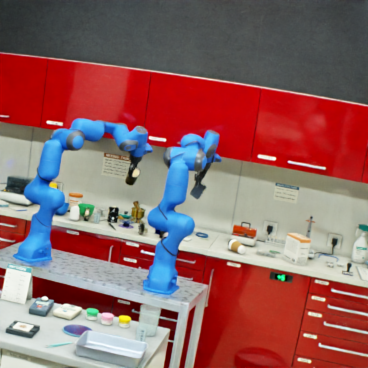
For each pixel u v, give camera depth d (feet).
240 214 15.157
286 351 13.615
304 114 13.288
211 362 14.172
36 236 13.214
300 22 13.978
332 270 13.334
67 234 14.684
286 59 14.229
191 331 13.031
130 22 15.169
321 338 13.334
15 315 9.483
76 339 8.927
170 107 14.143
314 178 14.483
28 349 8.523
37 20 15.850
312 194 14.559
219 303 13.894
